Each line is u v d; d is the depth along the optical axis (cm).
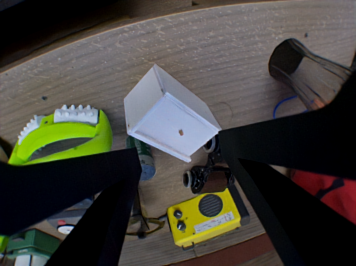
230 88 26.5
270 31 21.6
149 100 19.1
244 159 5.5
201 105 24.2
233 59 23.5
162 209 46.5
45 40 67.7
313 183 37.4
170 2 69.6
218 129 22.1
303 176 40.6
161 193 41.1
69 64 19.6
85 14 65.6
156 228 54.2
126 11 68.7
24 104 21.1
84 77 21.1
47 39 67.7
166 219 46.8
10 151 25.2
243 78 25.8
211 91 26.2
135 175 7.2
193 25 19.7
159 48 20.8
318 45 24.1
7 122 22.0
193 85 25.0
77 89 21.8
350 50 25.8
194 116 20.0
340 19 21.6
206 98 26.9
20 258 37.8
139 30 19.0
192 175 35.1
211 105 27.9
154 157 32.8
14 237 41.7
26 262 37.3
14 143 24.5
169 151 22.8
